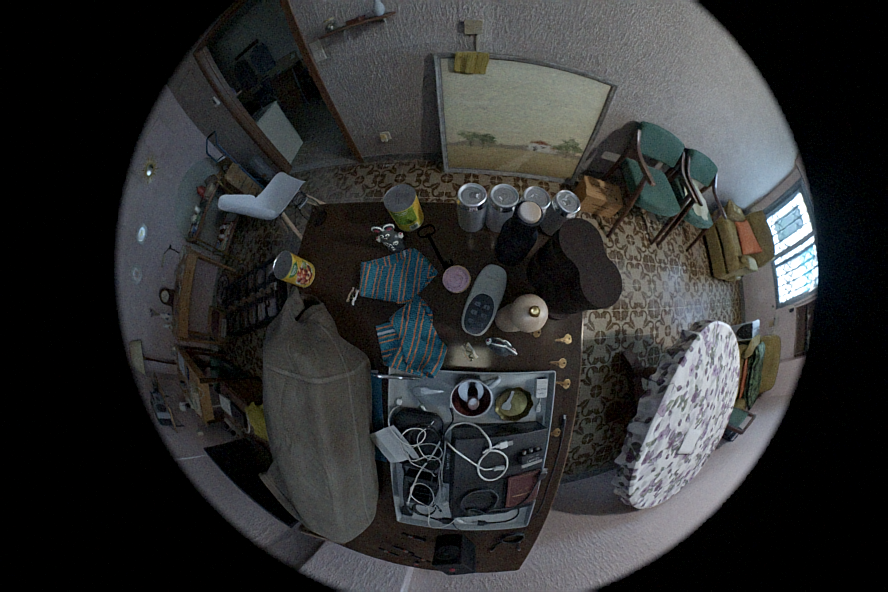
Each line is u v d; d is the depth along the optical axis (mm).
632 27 374
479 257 530
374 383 439
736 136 510
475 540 269
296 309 338
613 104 965
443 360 442
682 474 322
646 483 378
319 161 1836
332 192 1698
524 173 1668
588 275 299
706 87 400
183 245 825
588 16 438
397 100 1170
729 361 508
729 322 1228
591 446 1065
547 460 374
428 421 369
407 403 418
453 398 381
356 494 211
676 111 757
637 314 1353
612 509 463
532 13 525
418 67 927
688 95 573
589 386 1220
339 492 173
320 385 230
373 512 224
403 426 363
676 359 602
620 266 1468
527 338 473
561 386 436
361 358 408
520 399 417
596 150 1420
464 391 422
